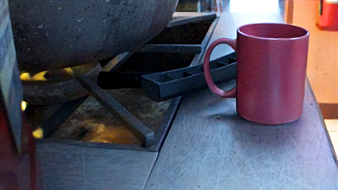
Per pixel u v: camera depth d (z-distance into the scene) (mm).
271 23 417
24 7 383
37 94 583
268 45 349
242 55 372
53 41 434
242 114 399
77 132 775
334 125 2154
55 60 461
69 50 458
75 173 297
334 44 2016
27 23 400
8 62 197
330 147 348
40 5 391
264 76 364
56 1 398
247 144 351
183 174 304
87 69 655
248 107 388
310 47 2031
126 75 671
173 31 958
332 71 2087
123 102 928
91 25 452
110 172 302
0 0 191
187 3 4005
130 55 941
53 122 563
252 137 363
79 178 291
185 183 292
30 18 397
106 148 343
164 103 926
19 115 207
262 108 380
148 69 1008
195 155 331
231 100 445
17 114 199
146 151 343
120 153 331
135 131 356
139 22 517
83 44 464
